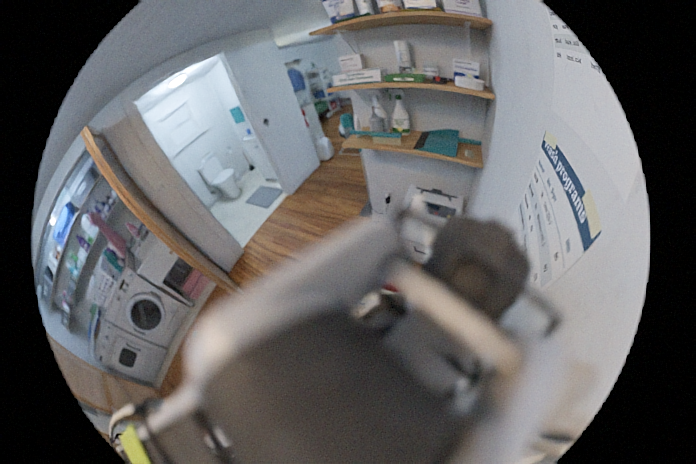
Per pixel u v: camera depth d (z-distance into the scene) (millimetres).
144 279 1195
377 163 1309
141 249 1348
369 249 56
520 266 58
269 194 2663
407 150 832
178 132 2041
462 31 360
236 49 1061
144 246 1380
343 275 53
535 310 139
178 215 1298
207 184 2831
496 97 412
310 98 4200
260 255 1983
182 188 1255
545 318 112
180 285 1991
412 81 568
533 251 184
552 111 106
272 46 1349
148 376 1056
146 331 1147
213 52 889
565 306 83
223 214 2726
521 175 261
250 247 2098
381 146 897
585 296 57
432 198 1127
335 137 3394
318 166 2815
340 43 683
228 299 1724
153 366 1165
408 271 63
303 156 2495
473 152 730
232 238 1955
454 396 56
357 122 945
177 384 1149
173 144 2015
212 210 2935
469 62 446
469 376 59
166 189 1128
